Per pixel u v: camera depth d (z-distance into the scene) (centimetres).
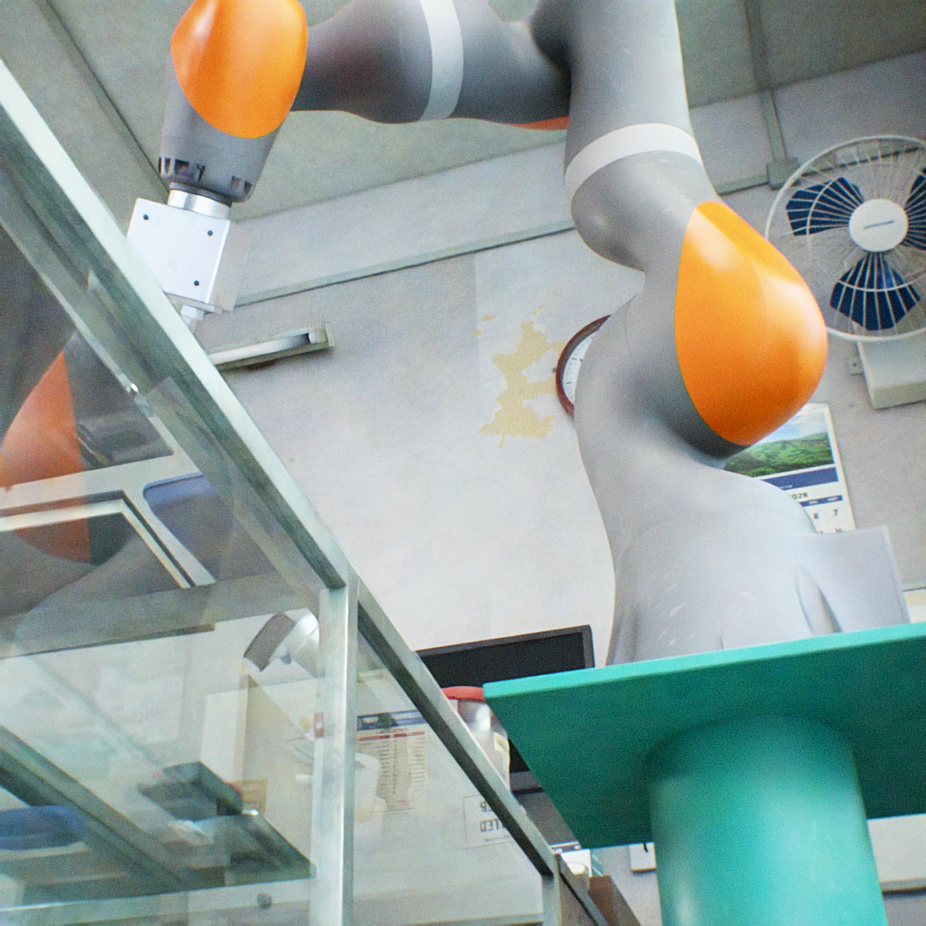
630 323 125.1
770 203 309.1
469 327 319.3
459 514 291.9
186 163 132.9
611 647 111.4
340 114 336.4
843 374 278.8
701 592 105.9
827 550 109.6
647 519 113.9
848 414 273.4
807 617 105.2
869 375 268.5
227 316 348.6
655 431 122.9
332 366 327.2
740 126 324.7
